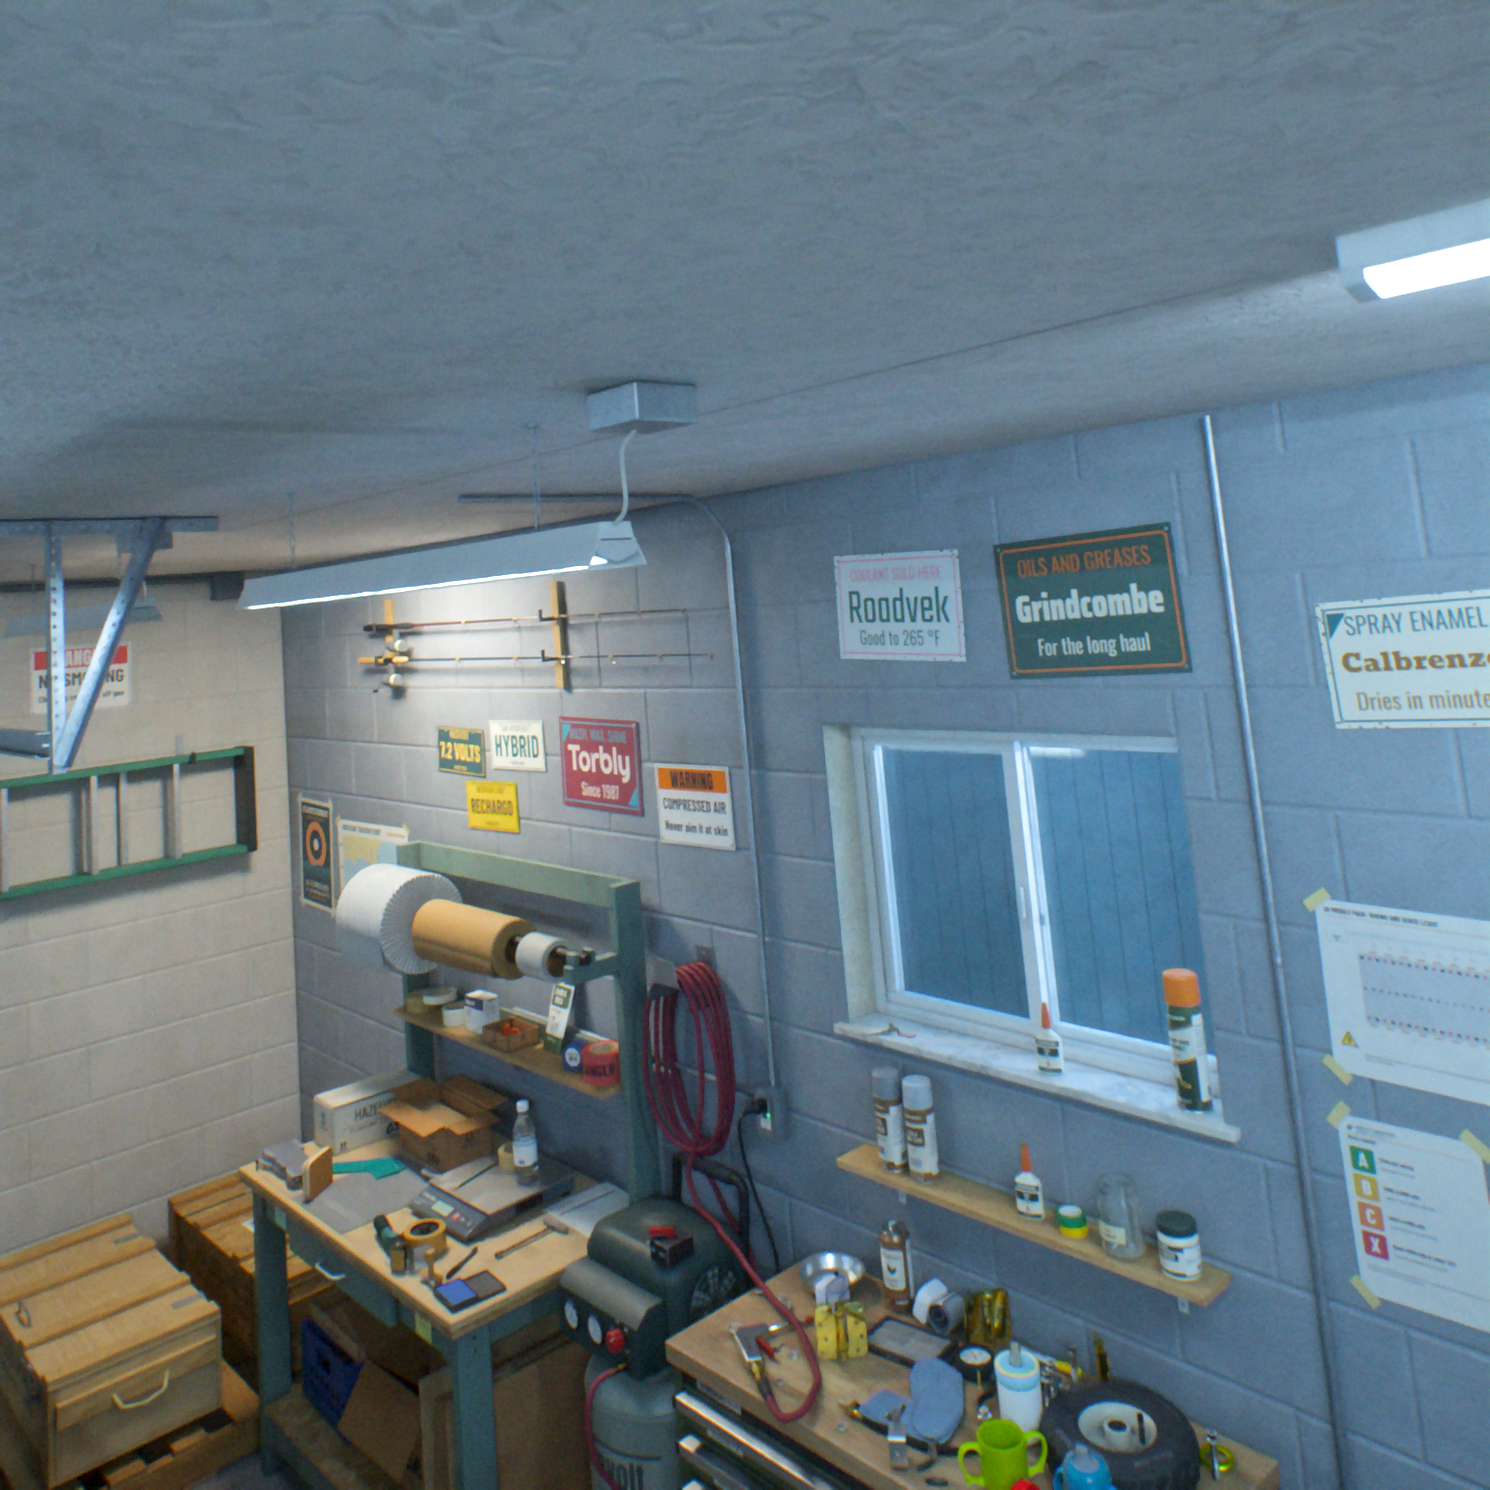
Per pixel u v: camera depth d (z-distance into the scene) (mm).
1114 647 2423
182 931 4903
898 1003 2938
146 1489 3607
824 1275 2801
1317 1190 2124
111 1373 3630
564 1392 3163
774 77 660
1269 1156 2185
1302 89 738
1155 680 2363
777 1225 3073
